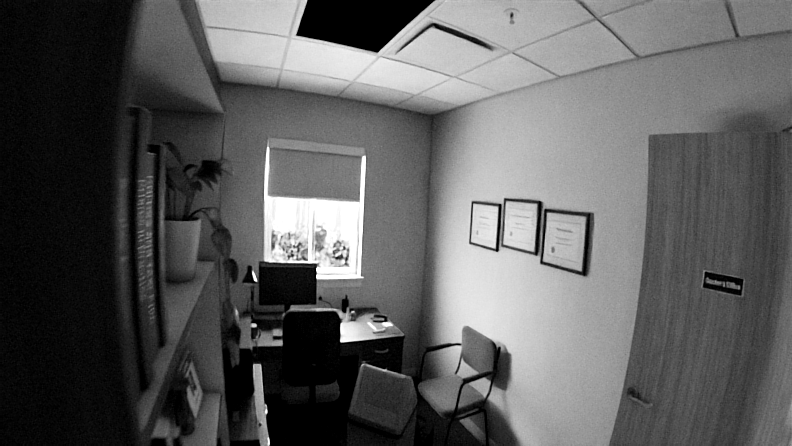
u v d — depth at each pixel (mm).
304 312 2176
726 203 868
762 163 706
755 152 735
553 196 2018
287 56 2101
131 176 275
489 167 2653
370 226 3307
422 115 3493
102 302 175
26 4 127
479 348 2500
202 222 873
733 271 823
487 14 1395
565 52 1593
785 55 607
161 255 389
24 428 133
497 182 2556
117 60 172
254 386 1572
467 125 2951
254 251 2841
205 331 885
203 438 693
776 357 583
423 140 3513
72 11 150
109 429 174
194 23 370
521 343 2210
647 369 1165
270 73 2448
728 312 826
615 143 1573
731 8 711
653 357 1145
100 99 169
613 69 1561
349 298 3250
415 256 3542
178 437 402
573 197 1862
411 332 3574
